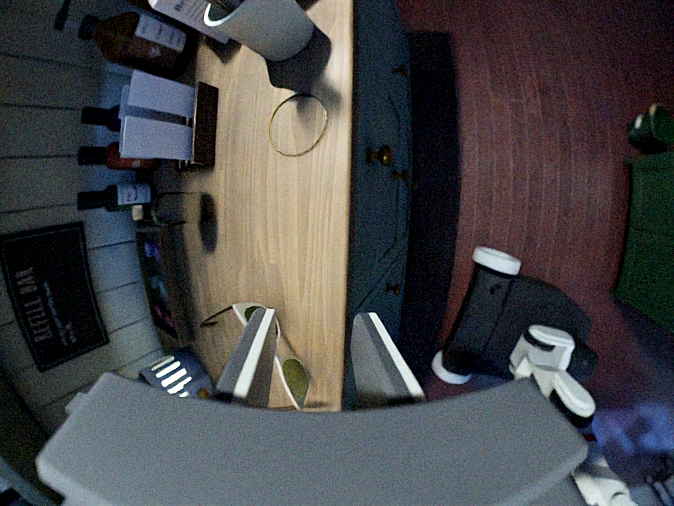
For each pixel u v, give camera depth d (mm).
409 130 756
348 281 221
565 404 294
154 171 322
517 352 638
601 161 572
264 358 69
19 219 147
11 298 132
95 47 178
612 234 603
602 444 624
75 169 232
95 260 295
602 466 137
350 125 188
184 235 305
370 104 299
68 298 236
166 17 270
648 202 389
